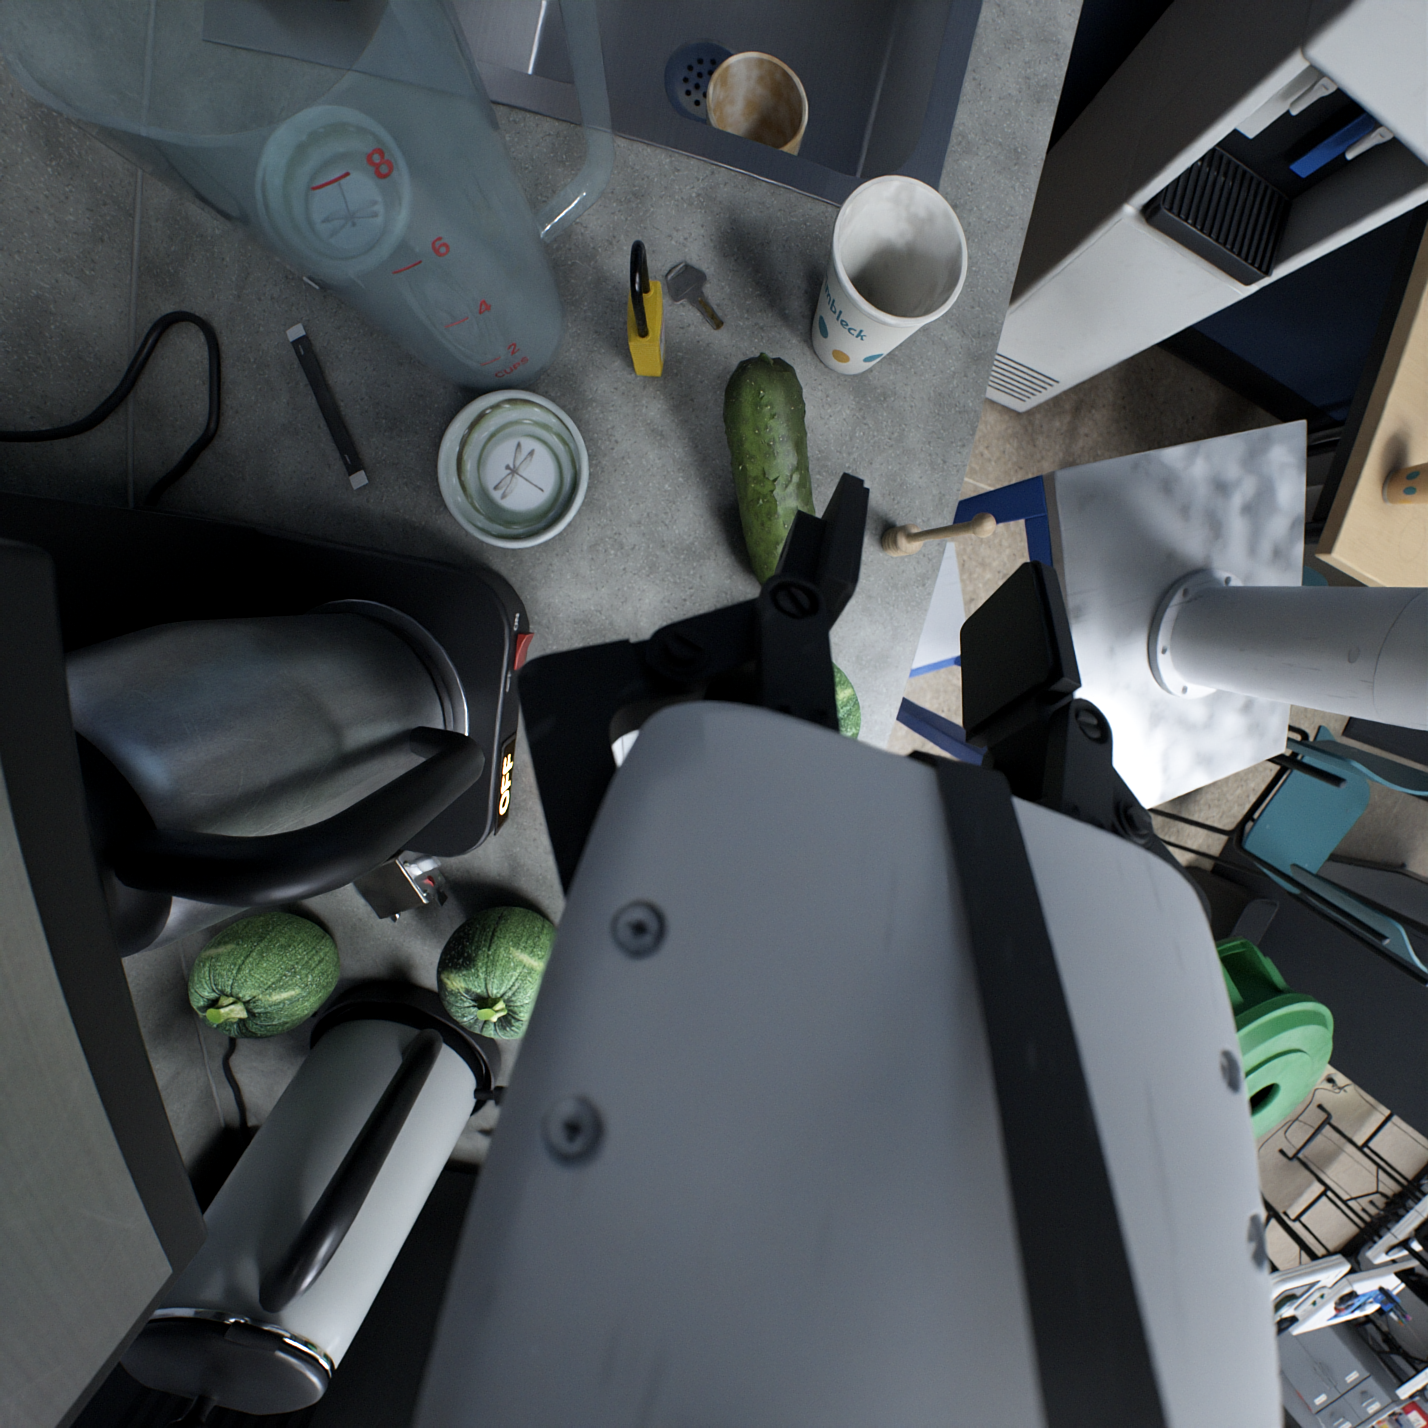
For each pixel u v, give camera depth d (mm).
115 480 244
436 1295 335
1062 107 655
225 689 137
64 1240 66
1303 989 1265
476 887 354
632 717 76
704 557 306
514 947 302
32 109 162
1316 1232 3162
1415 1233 1831
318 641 185
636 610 311
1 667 53
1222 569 366
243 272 231
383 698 203
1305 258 492
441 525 284
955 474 305
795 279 264
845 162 373
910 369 284
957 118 243
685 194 245
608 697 71
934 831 55
